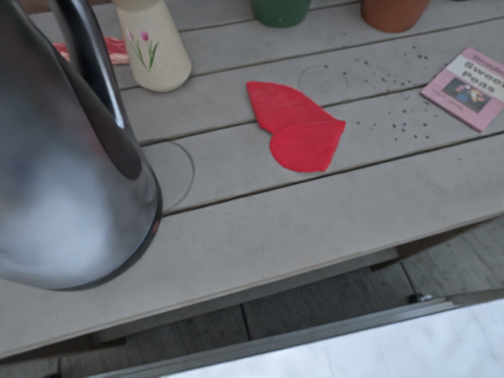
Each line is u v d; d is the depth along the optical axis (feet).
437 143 1.044
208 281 0.832
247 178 0.974
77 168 0.524
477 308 1.237
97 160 0.563
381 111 1.103
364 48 1.250
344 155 1.017
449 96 1.119
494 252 3.395
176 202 0.934
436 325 1.207
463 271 3.299
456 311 1.231
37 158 0.459
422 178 0.982
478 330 1.201
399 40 1.275
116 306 0.800
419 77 1.181
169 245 0.875
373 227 0.906
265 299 3.153
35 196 0.483
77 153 0.517
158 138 1.038
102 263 0.714
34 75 0.434
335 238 0.890
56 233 0.554
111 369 2.854
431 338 1.186
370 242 0.886
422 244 2.281
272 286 2.518
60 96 0.476
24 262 0.571
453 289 3.214
